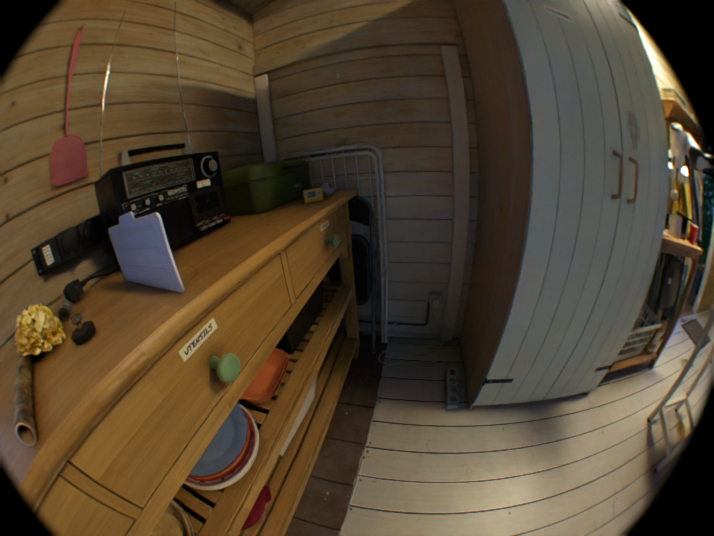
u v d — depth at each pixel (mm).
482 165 848
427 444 779
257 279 407
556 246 491
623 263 402
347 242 982
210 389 285
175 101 565
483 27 407
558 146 379
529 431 669
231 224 644
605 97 228
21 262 180
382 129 957
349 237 1000
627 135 238
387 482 657
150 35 336
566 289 525
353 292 1104
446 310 1242
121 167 304
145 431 168
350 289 1062
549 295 554
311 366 670
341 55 823
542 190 448
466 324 1179
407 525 476
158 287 289
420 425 874
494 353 713
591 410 579
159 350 194
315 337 789
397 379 1136
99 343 172
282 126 1063
